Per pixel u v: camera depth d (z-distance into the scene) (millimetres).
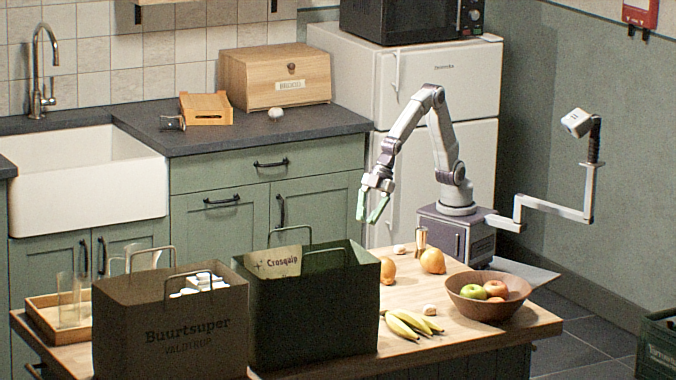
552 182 7056
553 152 7023
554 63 6941
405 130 4748
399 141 4721
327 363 4127
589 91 6761
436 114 4892
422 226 5154
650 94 6437
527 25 7071
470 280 4554
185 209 5926
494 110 6468
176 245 5948
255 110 6260
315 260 4265
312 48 6460
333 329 4125
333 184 6217
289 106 6330
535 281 5192
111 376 3917
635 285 6660
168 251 5938
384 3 6175
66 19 6119
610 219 6746
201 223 5985
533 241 7228
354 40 6340
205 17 6404
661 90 6378
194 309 3906
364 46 6250
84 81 6222
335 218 6273
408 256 4885
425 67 6248
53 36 5850
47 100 6093
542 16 6972
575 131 4718
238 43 6507
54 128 6075
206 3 6394
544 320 4439
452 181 5034
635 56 6486
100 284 3965
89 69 6220
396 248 4887
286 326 4054
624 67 6552
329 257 4281
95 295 3930
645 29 6375
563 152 6963
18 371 5768
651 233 6535
